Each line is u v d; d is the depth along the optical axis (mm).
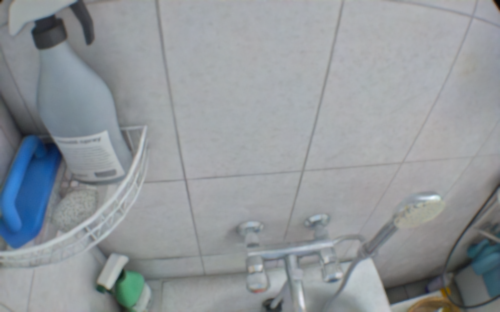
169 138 431
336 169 535
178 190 524
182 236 646
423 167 571
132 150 433
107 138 334
